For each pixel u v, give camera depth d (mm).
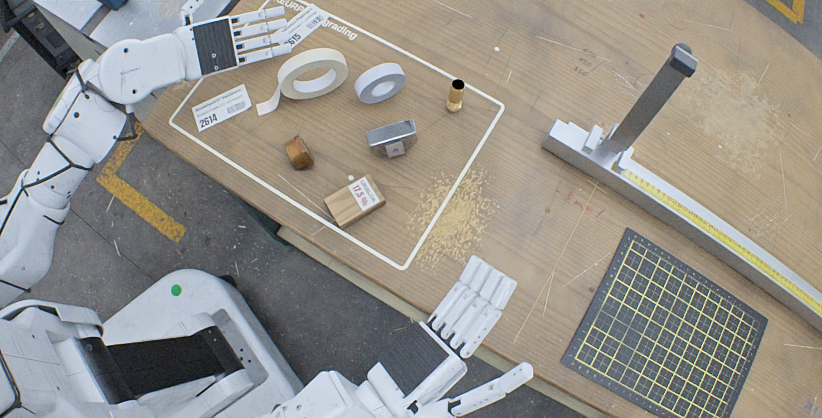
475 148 772
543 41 828
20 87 1747
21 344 476
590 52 828
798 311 713
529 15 841
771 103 828
